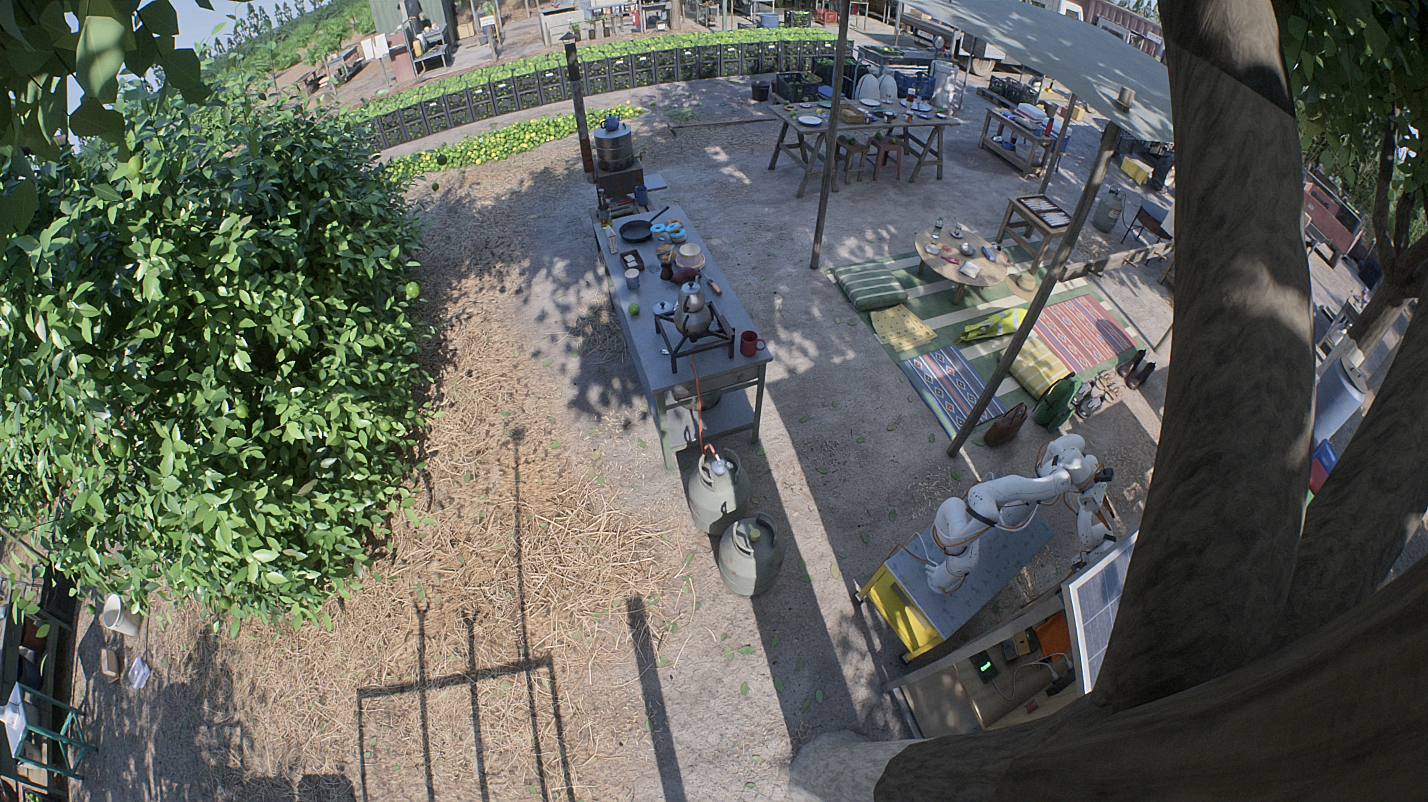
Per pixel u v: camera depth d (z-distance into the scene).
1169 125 1.247
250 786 1.524
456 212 4.973
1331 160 0.818
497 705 2.059
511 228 4.665
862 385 3.284
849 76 6.543
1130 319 3.686
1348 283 4.612
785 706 2.064
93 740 1.251
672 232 3.010
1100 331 3.576
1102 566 0.895
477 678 2.145
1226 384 0.303
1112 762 0.124
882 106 4.795
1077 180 5.492
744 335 2.441
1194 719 0.097
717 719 2.040
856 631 2.279
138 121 0.732
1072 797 0.130
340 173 2.054
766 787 1.817
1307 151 7.183
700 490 2.367
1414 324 0.206
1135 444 2.841
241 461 1.550
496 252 4.413
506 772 1.846
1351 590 0.231
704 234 4.437
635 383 3.352
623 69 7.013
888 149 4.865
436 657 2.197
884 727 1.953
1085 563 1.469
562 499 2.803
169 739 1.532
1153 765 0.101
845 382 3.308
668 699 2.108
